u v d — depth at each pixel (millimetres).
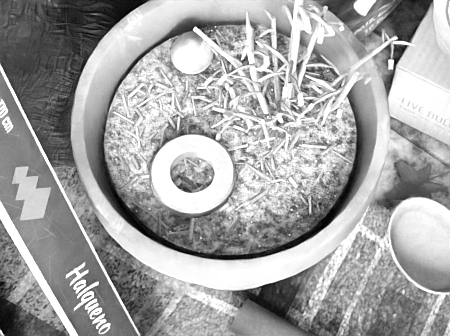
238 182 1105
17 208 925
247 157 1114
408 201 1264
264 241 1084
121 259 1278
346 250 1288
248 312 1220
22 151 909
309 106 1060
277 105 1090
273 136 1120
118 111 1134
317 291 1270
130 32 1134
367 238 1293
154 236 1092
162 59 1156
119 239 1069
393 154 1349
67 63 1362
